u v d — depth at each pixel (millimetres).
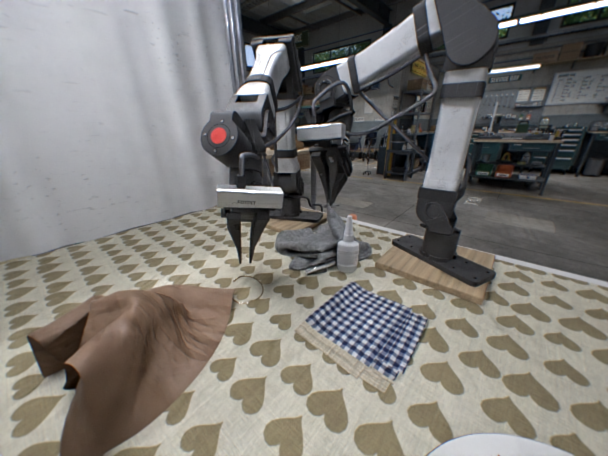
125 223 739
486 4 5611
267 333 359
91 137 635
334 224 521
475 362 310
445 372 298
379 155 5629
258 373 301
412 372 299
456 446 211
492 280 469
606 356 315
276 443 235
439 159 438
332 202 538
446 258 484
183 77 757
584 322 368
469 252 543
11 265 557
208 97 830
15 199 557
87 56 589
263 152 399
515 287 448
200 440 238
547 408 259
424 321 368
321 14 7316
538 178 4026
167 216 818
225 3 775
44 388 290
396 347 327
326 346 332
